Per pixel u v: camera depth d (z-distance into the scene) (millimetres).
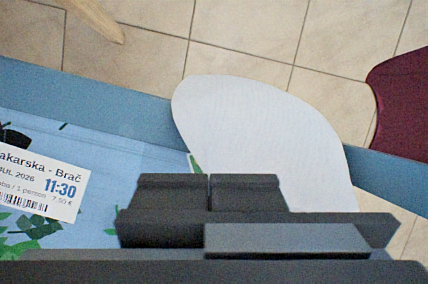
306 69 654
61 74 167
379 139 725
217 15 593
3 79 162
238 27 606
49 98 168
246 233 52
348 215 58
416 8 656
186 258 52
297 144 189
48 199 183
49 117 171
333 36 643
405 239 834
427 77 699
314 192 173
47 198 182
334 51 653
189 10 582
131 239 57
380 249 55
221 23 598
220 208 64
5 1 529
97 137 178
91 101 173
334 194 170
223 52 614
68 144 177
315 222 55
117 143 181
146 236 57
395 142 736
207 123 181
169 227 55
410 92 704
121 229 55
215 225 54
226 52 615
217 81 215
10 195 178
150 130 183
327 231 53
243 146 191
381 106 701
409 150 749
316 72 659
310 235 52
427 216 136
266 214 58
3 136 169
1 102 165
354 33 649
